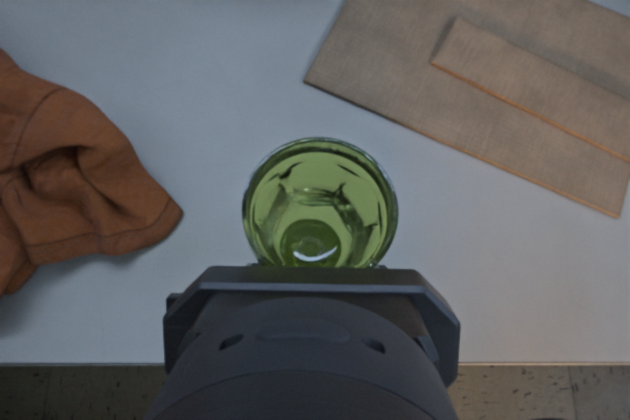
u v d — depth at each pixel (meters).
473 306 0.408
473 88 0.468
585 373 1.247
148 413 0.117
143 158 0.429
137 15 0.473
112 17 0.470
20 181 0.371
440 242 0.423
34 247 0.364
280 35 0.476
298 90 0.459
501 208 0.437
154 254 0.404
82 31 0.463
